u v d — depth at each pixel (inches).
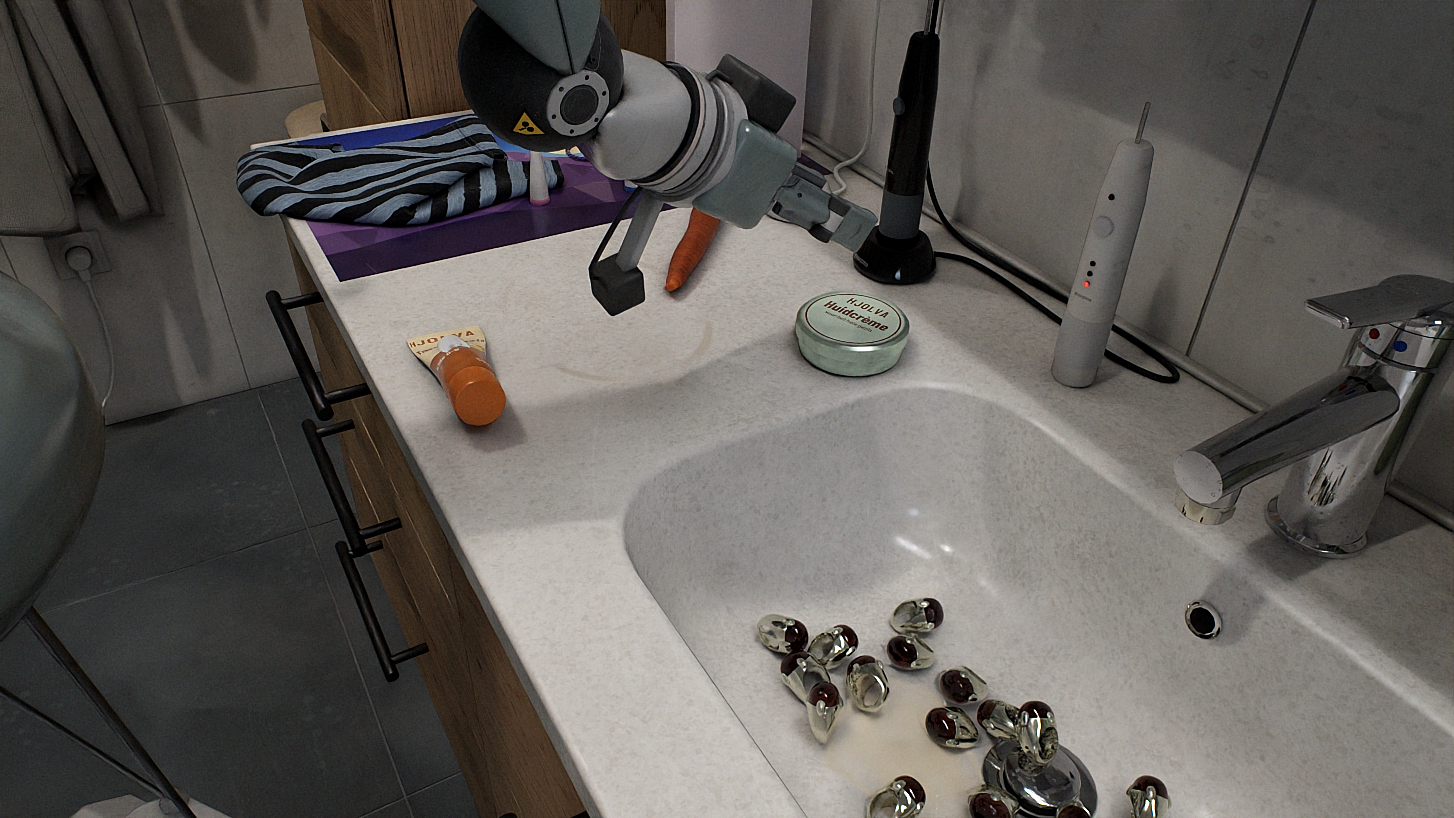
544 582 20.70
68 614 63.61
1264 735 21.35
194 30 68.13
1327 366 24.52
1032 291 31.10
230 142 72.82
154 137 70.23
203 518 70.87
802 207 22.44
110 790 54.00
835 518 27.22
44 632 24.90
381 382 26.23
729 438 24.79
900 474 27.68
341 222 33.46
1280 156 24.07
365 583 66.34
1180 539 22.60
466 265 31.41
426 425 24.82
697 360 27.49
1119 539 23.92
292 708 58.39
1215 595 22.04
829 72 38.39
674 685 18.71
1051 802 21.59
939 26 32.72
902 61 34.65
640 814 16.60
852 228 23.92
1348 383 19.48
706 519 25.09
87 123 64.59
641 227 21.61
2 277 23.31
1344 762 20.08
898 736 23.22
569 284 30.64
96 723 57.29
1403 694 19.15
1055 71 29.10
